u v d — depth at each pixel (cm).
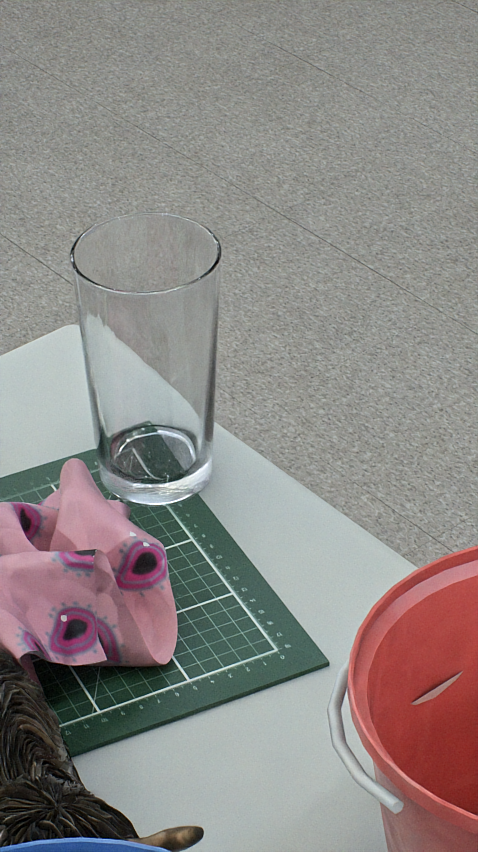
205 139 305.2
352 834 104.7
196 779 107.7
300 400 256.8
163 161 300.6
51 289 276.0
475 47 326.1
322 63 322.5
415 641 96.0
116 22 334.1
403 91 315.5
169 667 113.6
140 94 315.8
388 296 273.7
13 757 97.2
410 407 255.5
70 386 133.7
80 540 115.1
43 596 109.6
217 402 256.7
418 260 280.1
